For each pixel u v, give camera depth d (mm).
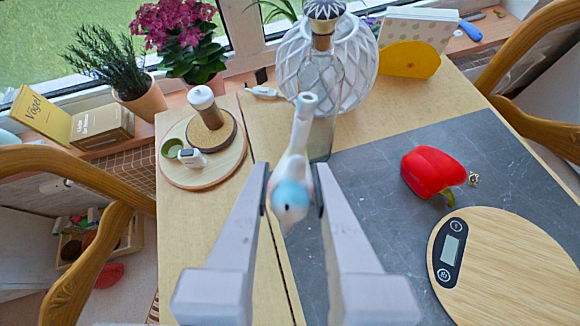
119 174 818
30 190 926
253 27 733
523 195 394
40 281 998
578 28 997
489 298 320
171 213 435
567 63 1013
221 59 709
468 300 321
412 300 61
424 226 385
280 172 136
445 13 429
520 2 849
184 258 396
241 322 63
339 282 68
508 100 544
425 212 395
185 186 443
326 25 227
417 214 395
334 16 217
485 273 333
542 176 405
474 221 366
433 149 373
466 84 511
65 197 1031
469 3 880
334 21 224
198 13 549
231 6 664
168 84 825
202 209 433
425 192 376
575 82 1005
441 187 356
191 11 545
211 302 60
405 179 402
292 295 358
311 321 340
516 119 553
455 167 350
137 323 1001
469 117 472
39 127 679
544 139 538
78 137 710
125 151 832
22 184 883
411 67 510
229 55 801
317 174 120
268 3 632
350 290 63
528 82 1298
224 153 469
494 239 352
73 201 1076
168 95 844
